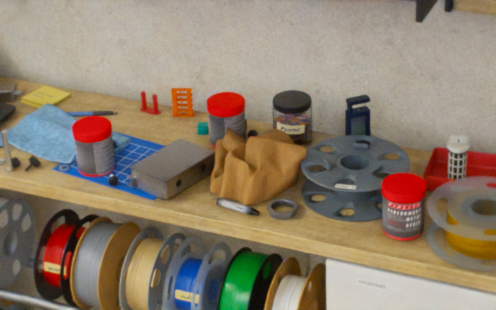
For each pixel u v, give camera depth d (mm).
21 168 2438
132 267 2515
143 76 2661
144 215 2314
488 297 2085
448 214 2124
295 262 2499
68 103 2665
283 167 2276
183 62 2600
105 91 2725
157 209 2293
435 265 2100
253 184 2259
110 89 2716
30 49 2754
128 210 2324
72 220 2688
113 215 2899
